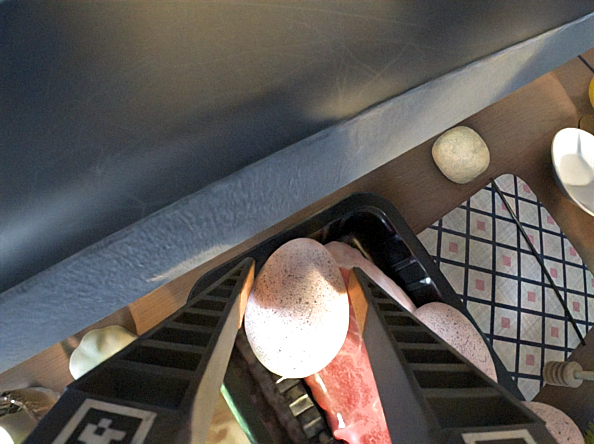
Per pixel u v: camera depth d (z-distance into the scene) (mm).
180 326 103
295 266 162
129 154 58
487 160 249
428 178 286
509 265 259
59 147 57
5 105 59
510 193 286
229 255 243
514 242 268
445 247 259
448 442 63
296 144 71
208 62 68
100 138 58
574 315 248
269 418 175
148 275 87
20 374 194
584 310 250
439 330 162
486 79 105
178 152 61
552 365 222
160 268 87
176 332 102
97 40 68
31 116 59
